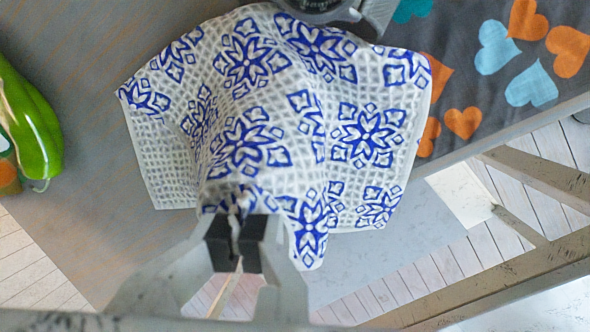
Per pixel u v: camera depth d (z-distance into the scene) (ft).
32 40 0.700
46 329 0.165
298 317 0.189
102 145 0.768
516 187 3.181
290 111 0.459
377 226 0.702
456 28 0.483
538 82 0.482
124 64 0.663
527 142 2.993
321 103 0.550
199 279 0.279
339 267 2.907
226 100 0.535
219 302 2.817
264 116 0.454
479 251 3.557
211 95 0.595
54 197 0.891
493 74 0.494
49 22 0.670
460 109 0.526
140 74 0.623
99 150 0.777
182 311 5.413
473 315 0.838
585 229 0.809
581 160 2.934
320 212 0.457
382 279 4.059
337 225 0.679
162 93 0.635
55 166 0.746
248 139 0.429
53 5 0.652
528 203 3.212
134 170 0.772
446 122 0.539
